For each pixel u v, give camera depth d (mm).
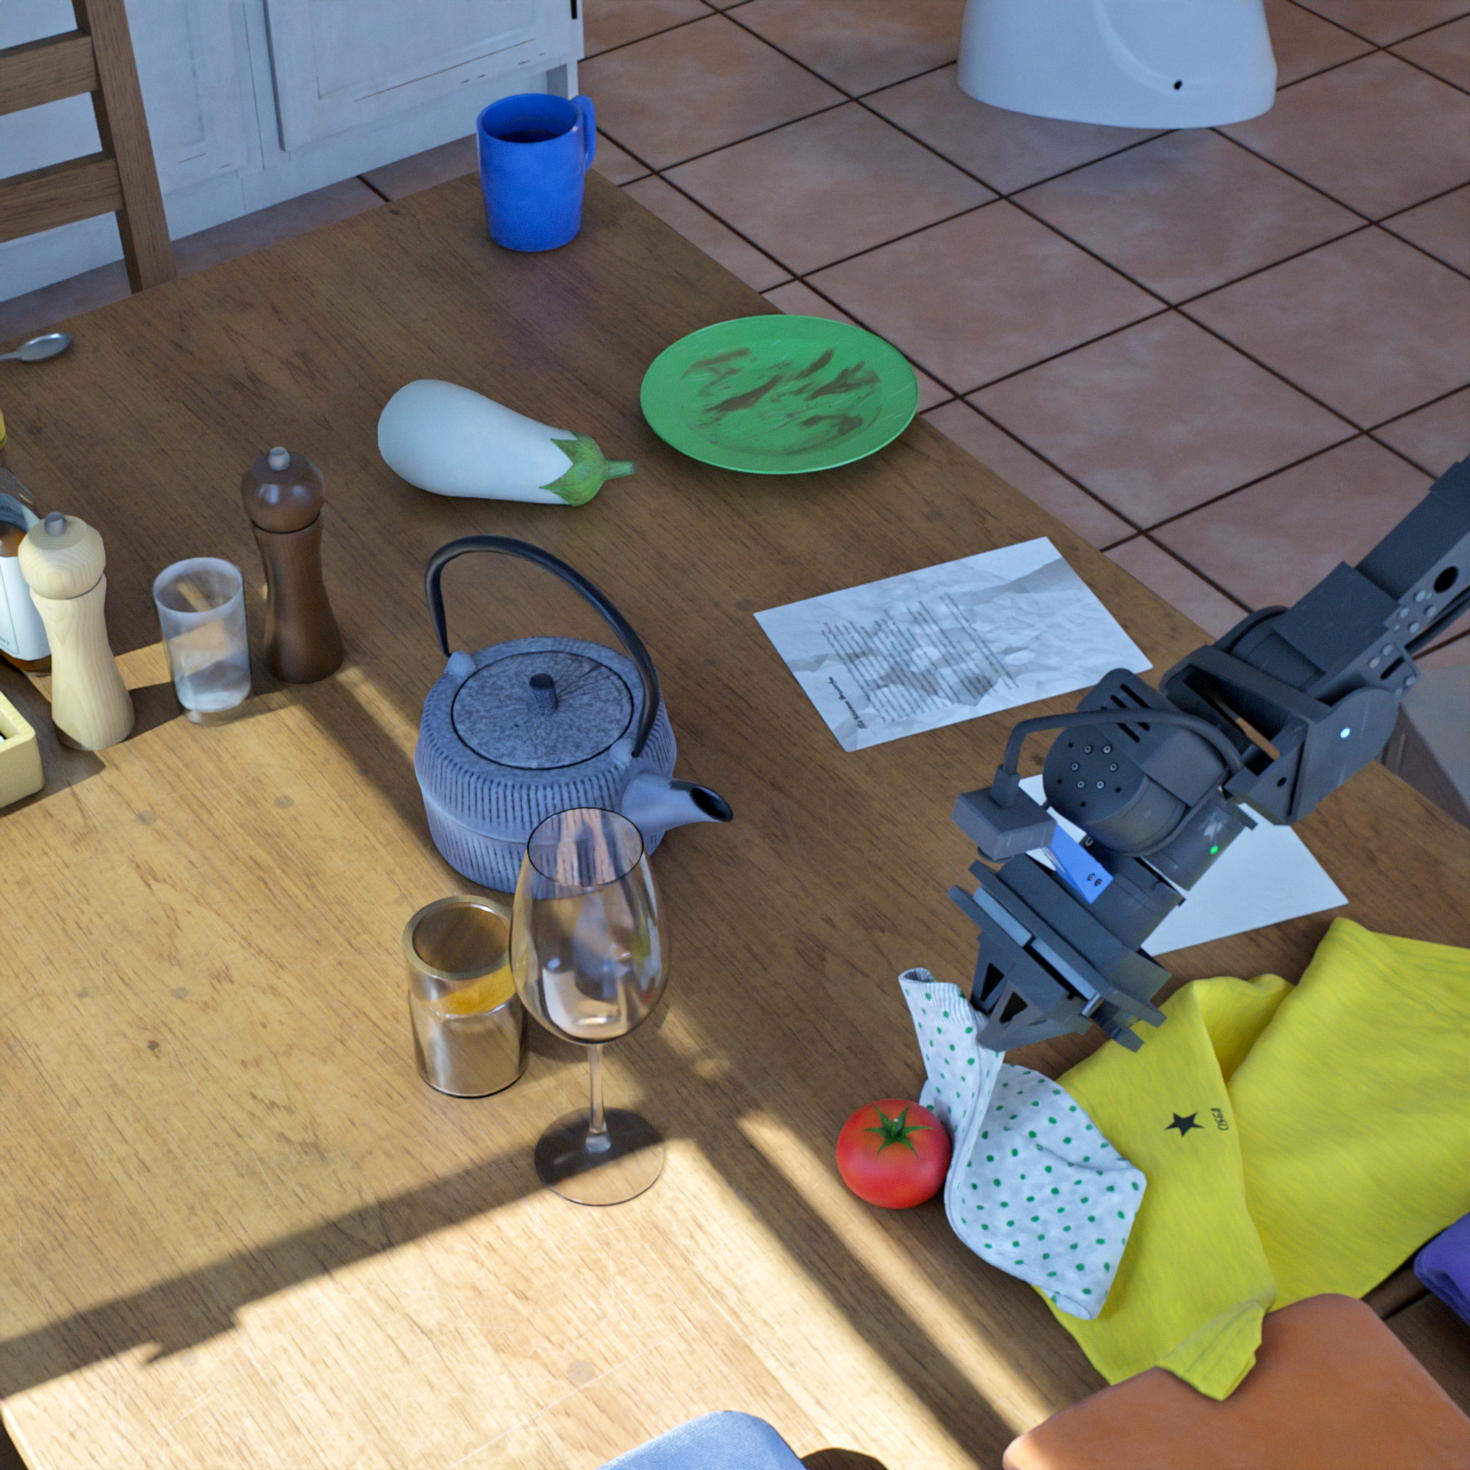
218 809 1767
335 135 3676
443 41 3665
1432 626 1446
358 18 3581
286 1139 1561
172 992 1652
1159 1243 1447
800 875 1685
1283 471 3183
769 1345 1435
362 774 1782
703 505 1963
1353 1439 1322
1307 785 1388
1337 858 1661
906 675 1812
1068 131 3766
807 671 1822
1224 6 3661
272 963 1664
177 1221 1524
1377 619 1378
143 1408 1435
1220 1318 1375
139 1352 1461
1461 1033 1548
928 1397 1404
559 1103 1566
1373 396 3272
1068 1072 1538
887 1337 1433
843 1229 1486
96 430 2087
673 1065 1580
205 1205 1531
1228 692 1424
